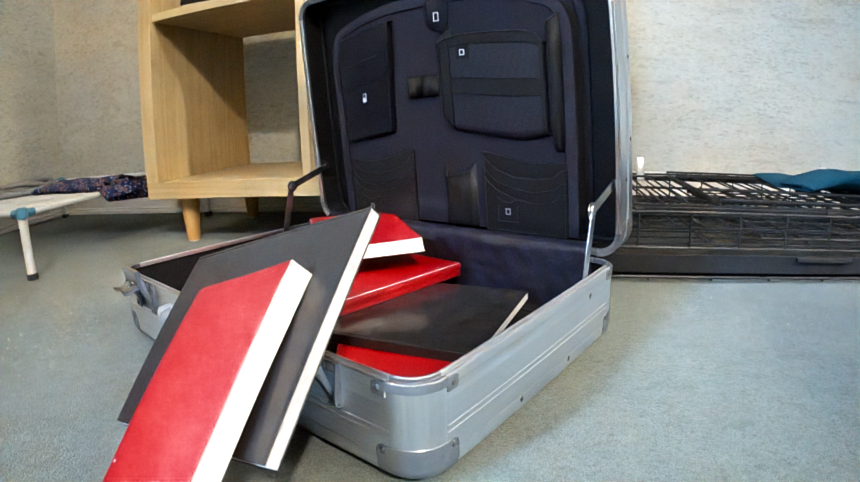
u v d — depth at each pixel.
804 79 1.067
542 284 0.592
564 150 0.559
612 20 0.471
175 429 0.280
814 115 1.081
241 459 0.264
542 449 0.368
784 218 0.664
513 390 0.388
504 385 0.375
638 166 1.093
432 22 0.609
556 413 0.415
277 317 0.307
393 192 0.727
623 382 0.456
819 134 1.088
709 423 0.375
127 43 1.431
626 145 0.521
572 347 0.468
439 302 0.559
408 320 0.514
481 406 0.354
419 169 0.692
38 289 0.774
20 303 0.701
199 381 0.299
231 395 0.271
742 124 1.134
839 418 0.346
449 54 0.601
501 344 0.363
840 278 0.649
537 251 0.585
